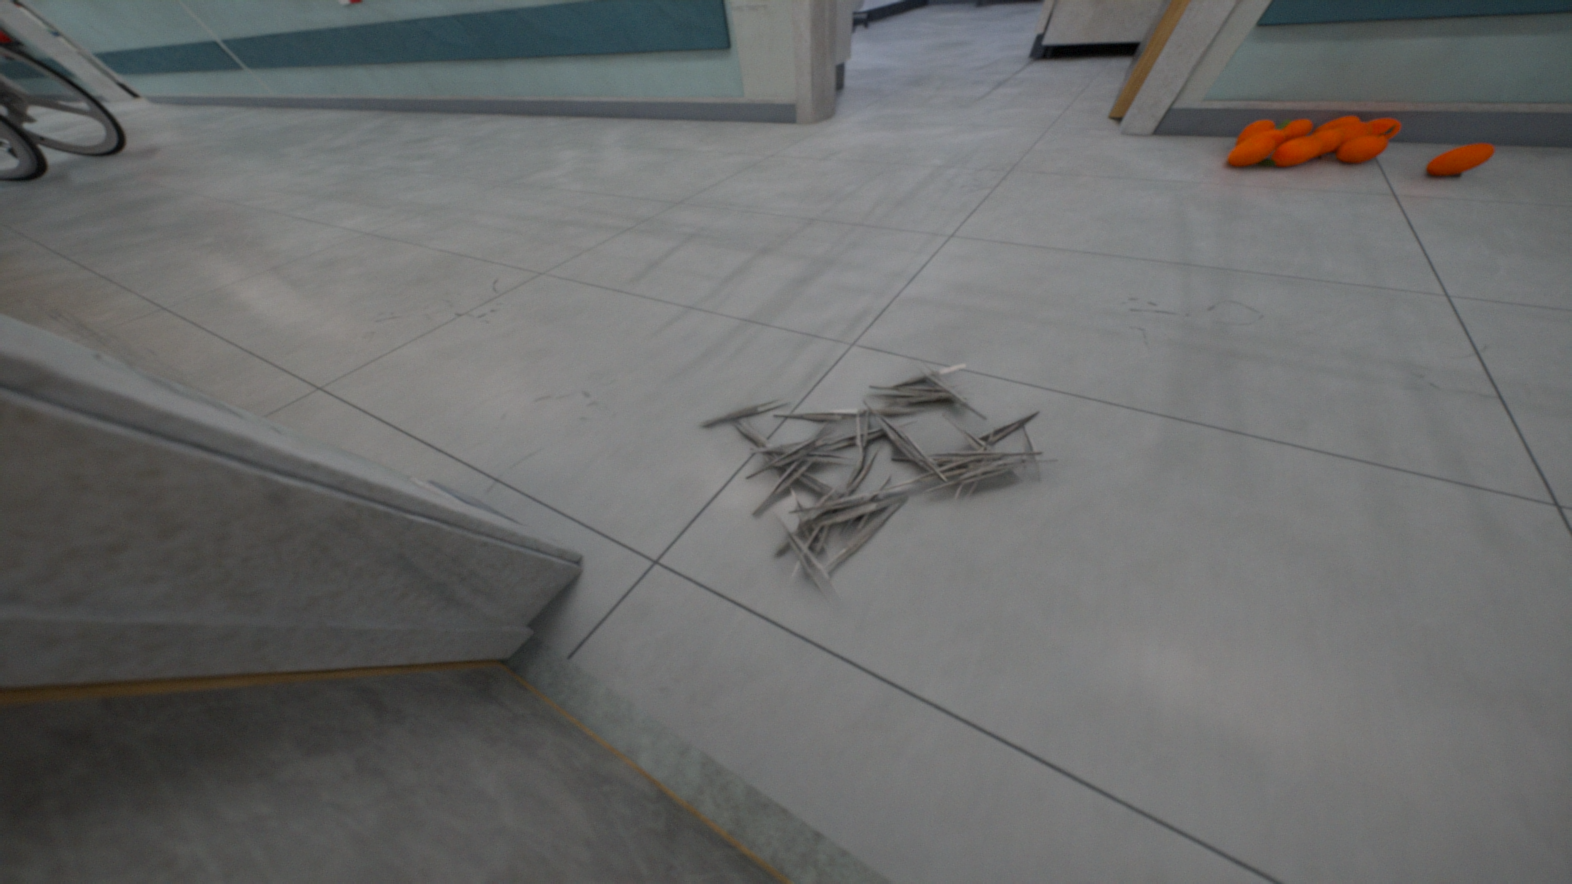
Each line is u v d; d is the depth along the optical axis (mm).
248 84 2863
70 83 1904
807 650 346
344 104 2571
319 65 2351
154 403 153
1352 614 332
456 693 271
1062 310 630
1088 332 591
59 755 129
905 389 516
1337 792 267
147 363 741
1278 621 333
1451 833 251
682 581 394
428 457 530
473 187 1292
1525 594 332
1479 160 773
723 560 405
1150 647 328
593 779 254
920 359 581
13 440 125
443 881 150
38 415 127
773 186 1086
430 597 277
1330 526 380
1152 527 393
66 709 143
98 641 152
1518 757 271
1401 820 256
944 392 507
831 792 286
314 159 1736
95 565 150
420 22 1812
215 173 1709
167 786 136
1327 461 425
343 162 1657
